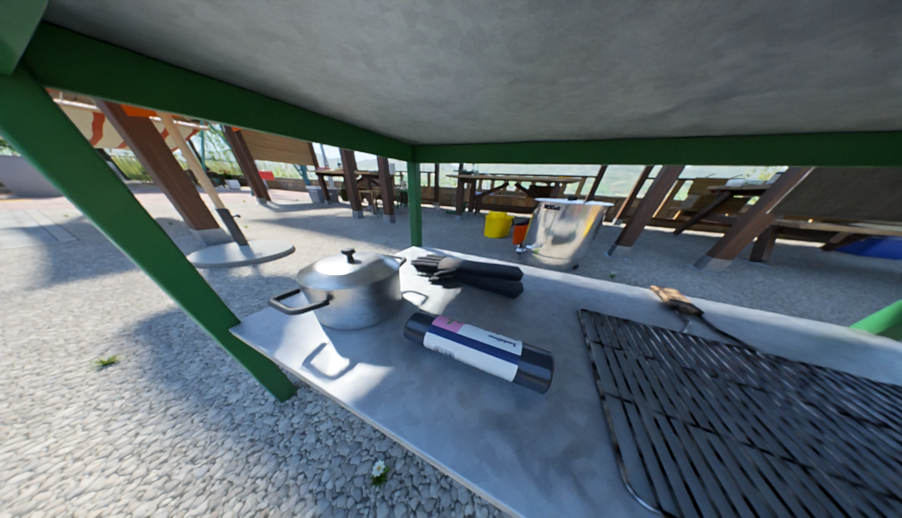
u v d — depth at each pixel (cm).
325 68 19.7
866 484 16.6
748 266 149.6
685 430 20.2
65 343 54.2
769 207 108.8
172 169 110.5
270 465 33.4
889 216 34.0
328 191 401.6
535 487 15.8
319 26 14.3
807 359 30.3
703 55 15.1
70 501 28.8
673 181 119.1
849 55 14.3
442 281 46.7
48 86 15.9
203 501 29.4
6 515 27.3
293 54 17.7
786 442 19.6
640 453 17.8
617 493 15.7
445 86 21.9
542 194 293.1
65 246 118.6
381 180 207.7
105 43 17.2
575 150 42.4
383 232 192.0
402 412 20.4
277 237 158.3
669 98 21.9
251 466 33.2
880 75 16.3
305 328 31.1
